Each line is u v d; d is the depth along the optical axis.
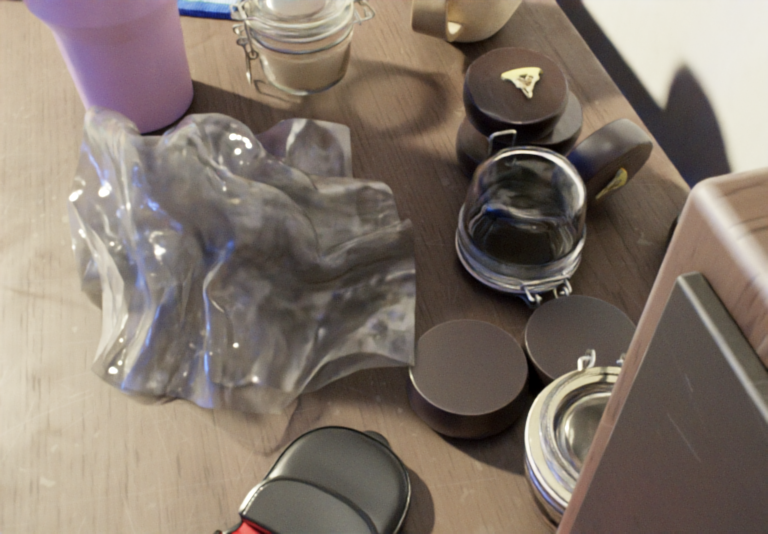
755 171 0.110
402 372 0.421
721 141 0.595
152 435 0.398
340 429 0.389
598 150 0.446
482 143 0.503
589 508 0.163
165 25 0.493
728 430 0.105
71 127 0.541
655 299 0.125
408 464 0.388
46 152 0.526
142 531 0.368
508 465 0.388
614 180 0.468
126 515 0.372
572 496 0.185
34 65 0.584
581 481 0.176
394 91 0.566
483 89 0.466
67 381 0.417
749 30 0.539
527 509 0.374
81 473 0.385
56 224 0.486
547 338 0.407
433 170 0.516
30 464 0.388
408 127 0.542
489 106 0.460
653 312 0.127
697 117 0.618
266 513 0.362
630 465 0.138
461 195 0.502
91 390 0.414
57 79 0.574
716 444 0.109
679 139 0.649
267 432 0.399
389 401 0.410
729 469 0.107
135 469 0.387
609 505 0.152
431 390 0.387
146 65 0.497
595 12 0.741
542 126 0.459
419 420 0.403
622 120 0.458
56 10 0.451
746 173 0.110
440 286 0.457
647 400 0.126
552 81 0.470
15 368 0.422
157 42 0.493
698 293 0.108
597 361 0.398
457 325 0.414
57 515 0.372
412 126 0.543
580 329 0.411
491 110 0.458
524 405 0.409
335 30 0.522
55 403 0.409
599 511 0.157
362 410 0.407
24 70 0.580
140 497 0.378
